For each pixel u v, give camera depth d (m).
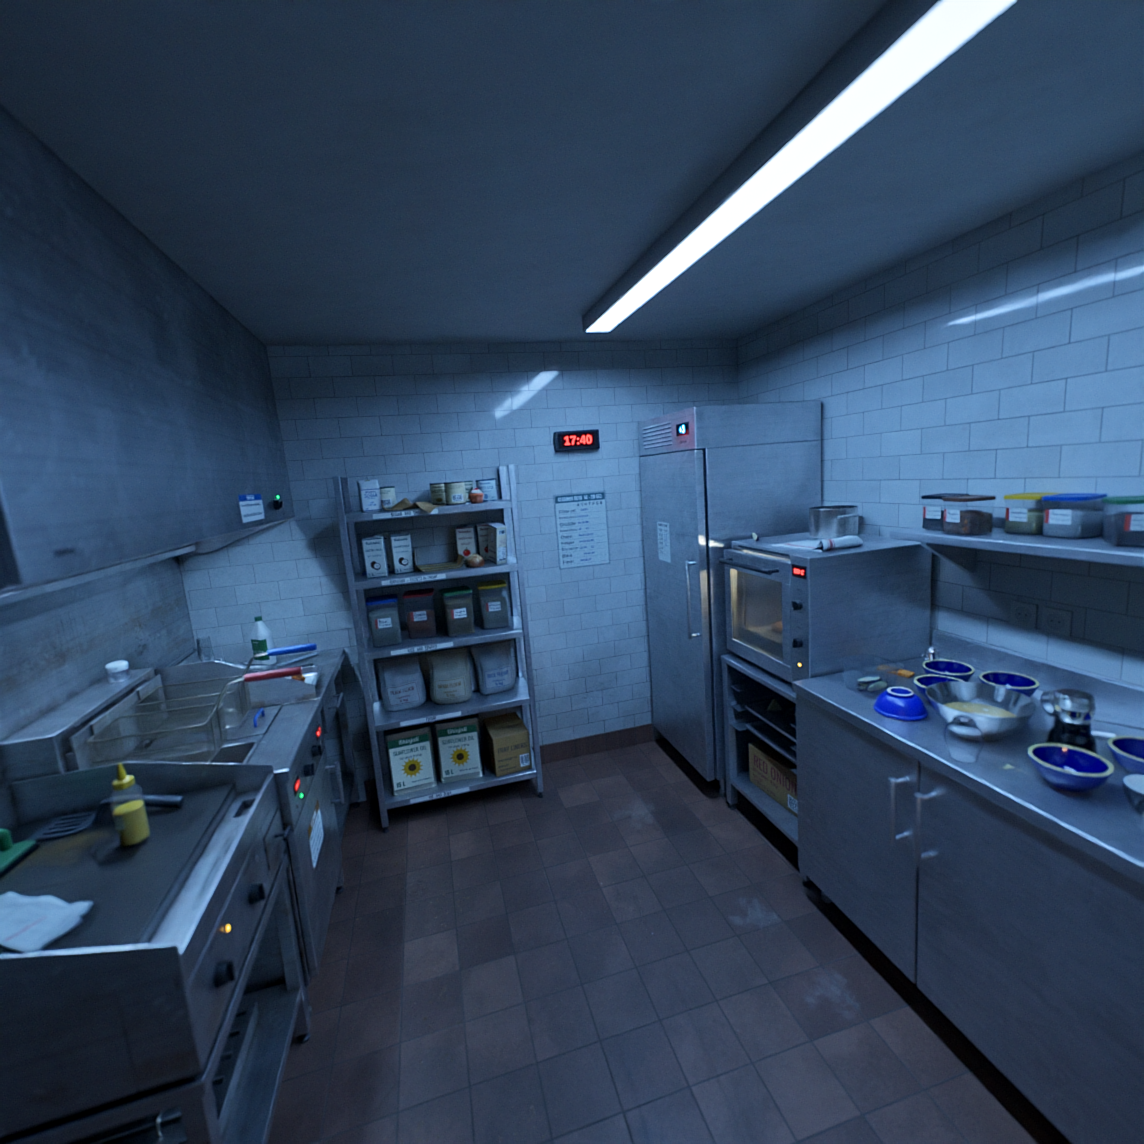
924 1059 1.625
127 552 1.221
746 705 2.673
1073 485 1.737
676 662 3.041
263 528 2.805
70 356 1.105
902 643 2.224
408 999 1.926
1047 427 1.788
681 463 2.712
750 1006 1.810
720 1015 1.788
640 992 1.884
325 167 1.267
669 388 3.285
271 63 0.958
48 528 0.978
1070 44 1.076
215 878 1.251
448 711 2.852
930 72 1.114
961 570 2.124
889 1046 1.665
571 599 3.309
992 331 1.918
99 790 1.588
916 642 2.242
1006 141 1.395
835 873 2.005
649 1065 1.657
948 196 1.670
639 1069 1.649
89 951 1.005
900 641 2.220
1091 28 1.040
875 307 2.366
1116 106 1.293
